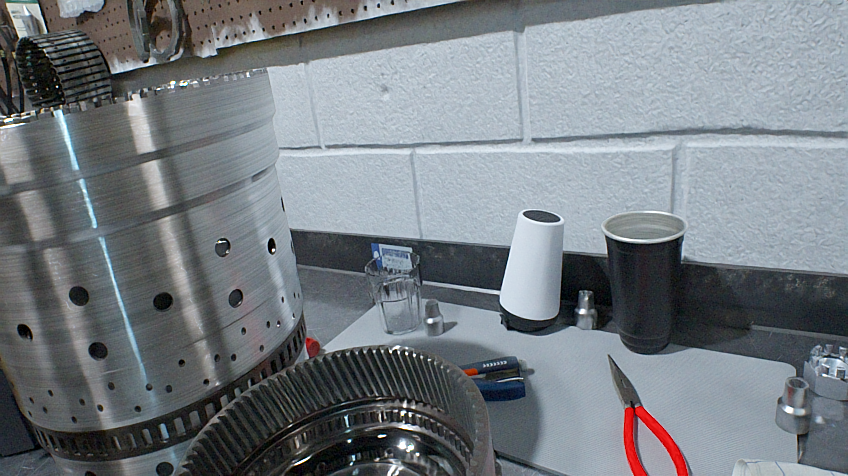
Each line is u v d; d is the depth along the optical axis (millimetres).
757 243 641
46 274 332
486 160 798
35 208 314
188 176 355
